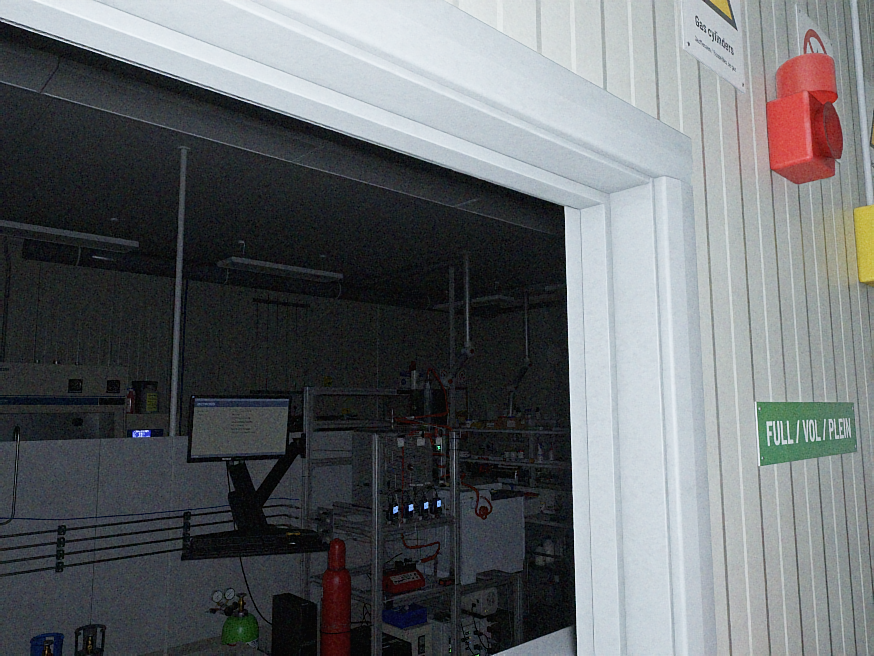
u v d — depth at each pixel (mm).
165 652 3630
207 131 3186
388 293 8348
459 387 9690
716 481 664
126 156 4113
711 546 616
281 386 7753
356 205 5125
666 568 590
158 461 3706
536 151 551
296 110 446
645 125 604
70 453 3415
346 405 8342
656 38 663
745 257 761
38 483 3307
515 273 7743
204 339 7180
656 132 617
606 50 597
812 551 817
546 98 507
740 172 774
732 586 667
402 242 6274
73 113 3513
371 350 8684
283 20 369
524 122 507
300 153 3466
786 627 745
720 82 758
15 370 5324
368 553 4599
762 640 702
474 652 4178
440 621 4065
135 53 374
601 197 651
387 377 8822
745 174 783
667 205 625
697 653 584
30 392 5381
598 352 644
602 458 632
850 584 897
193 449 3565
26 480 3274
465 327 6593
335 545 3600
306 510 4064
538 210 4538
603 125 558
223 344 7320
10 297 5998
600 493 630
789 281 847
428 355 9350
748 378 737
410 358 9122
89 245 5385
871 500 991
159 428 6011
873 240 1031
